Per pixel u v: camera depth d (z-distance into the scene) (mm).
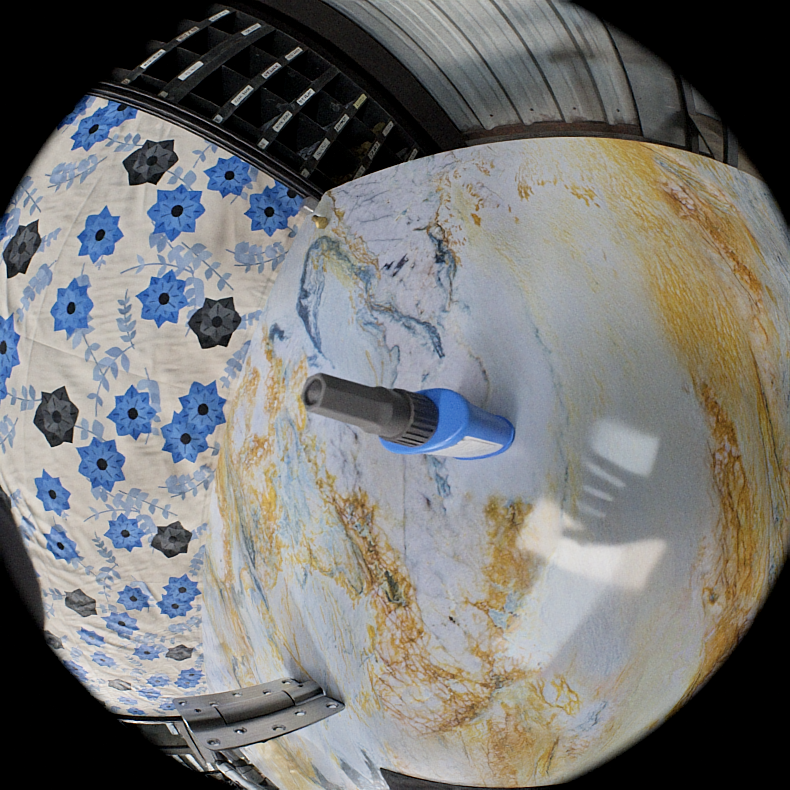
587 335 133
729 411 75
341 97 513
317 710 138
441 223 211
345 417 79
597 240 134
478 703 105
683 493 85
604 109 628
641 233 116
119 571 239
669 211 102
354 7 424
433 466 171
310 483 232
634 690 54
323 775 123
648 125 527
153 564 286
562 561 114
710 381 85
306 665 190
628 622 80
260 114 417
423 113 853
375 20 518
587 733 51
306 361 271
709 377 86
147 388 270
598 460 118
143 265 232
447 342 185
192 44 163
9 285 85
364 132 559
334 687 166
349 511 201
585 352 132
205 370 325
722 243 77
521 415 147
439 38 595
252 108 394
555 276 149
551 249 153
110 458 239
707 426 83
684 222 95
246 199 299
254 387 327
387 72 662
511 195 177
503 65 663
